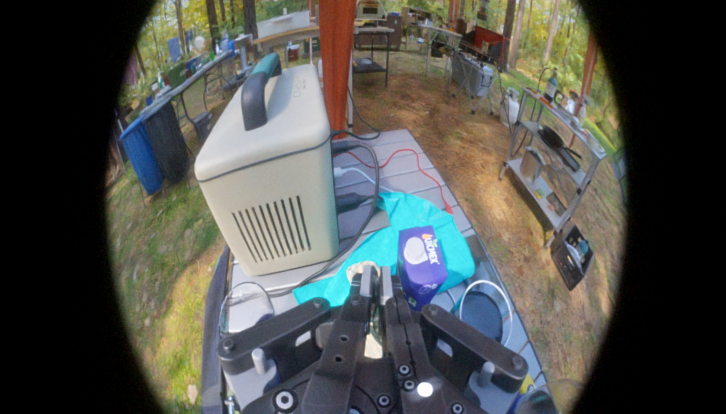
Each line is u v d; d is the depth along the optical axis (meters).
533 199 1.398
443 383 0.051
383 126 1.967
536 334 0.715
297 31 0.832
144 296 0.684
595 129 5.293
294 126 0.206
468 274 0.309
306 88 0.286
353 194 0.332
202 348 0.635
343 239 0.375
